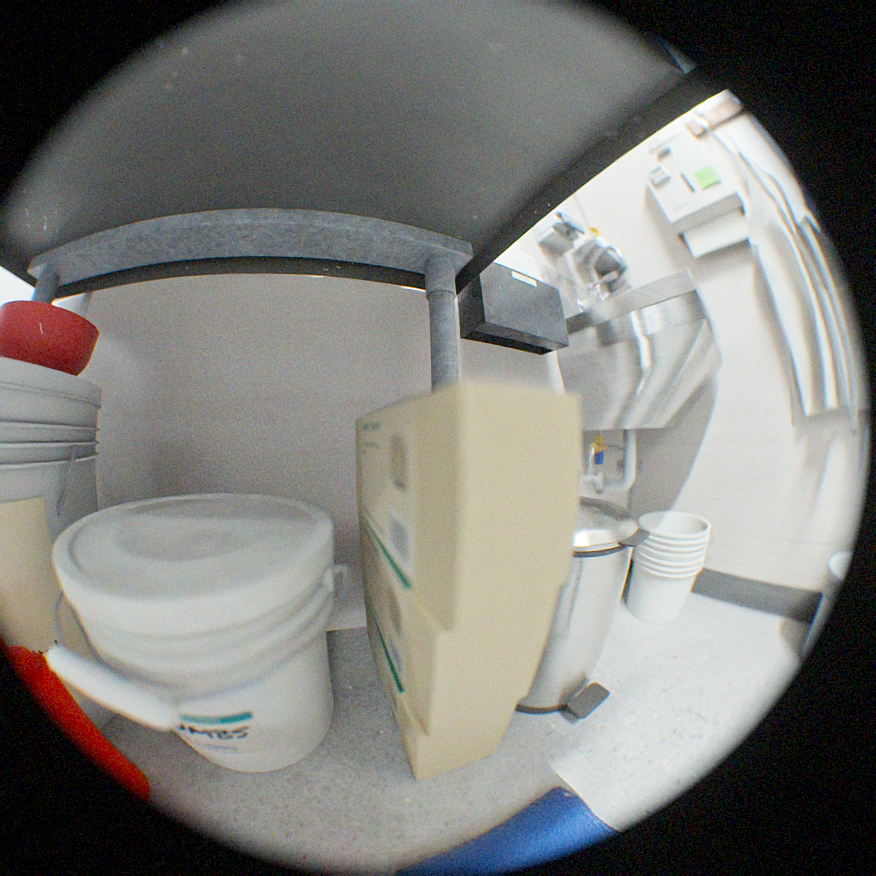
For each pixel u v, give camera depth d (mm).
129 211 149
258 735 75
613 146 112
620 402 446
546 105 102
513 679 103
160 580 77
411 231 317
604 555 259
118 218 147
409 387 448
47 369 75
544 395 108
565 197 195
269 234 272
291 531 177
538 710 247
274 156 168
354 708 167
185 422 318
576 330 518
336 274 390
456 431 93
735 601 239
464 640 92
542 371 565
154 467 293
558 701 243
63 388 96
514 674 103
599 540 266
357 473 296
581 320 500
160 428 301
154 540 114
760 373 272
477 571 90
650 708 148
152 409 296
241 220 235
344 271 395
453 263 373
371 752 111
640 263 602
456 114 134
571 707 219
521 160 181
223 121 101
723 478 388
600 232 728
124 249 187
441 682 87
